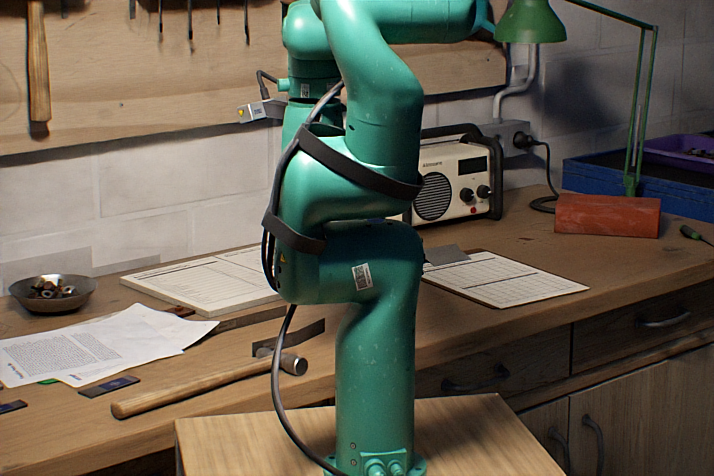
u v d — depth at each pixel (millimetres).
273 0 2699
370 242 1585
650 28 3050
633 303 2652
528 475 1682
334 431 1810
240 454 1738
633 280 2577
